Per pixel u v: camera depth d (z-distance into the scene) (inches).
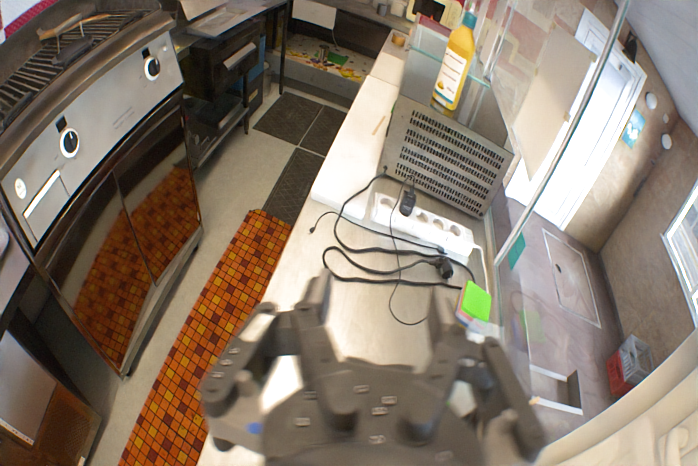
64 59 19.66
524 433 3.27
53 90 17.63
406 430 3.31
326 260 27.79
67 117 20.43
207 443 16.66
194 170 63.53
